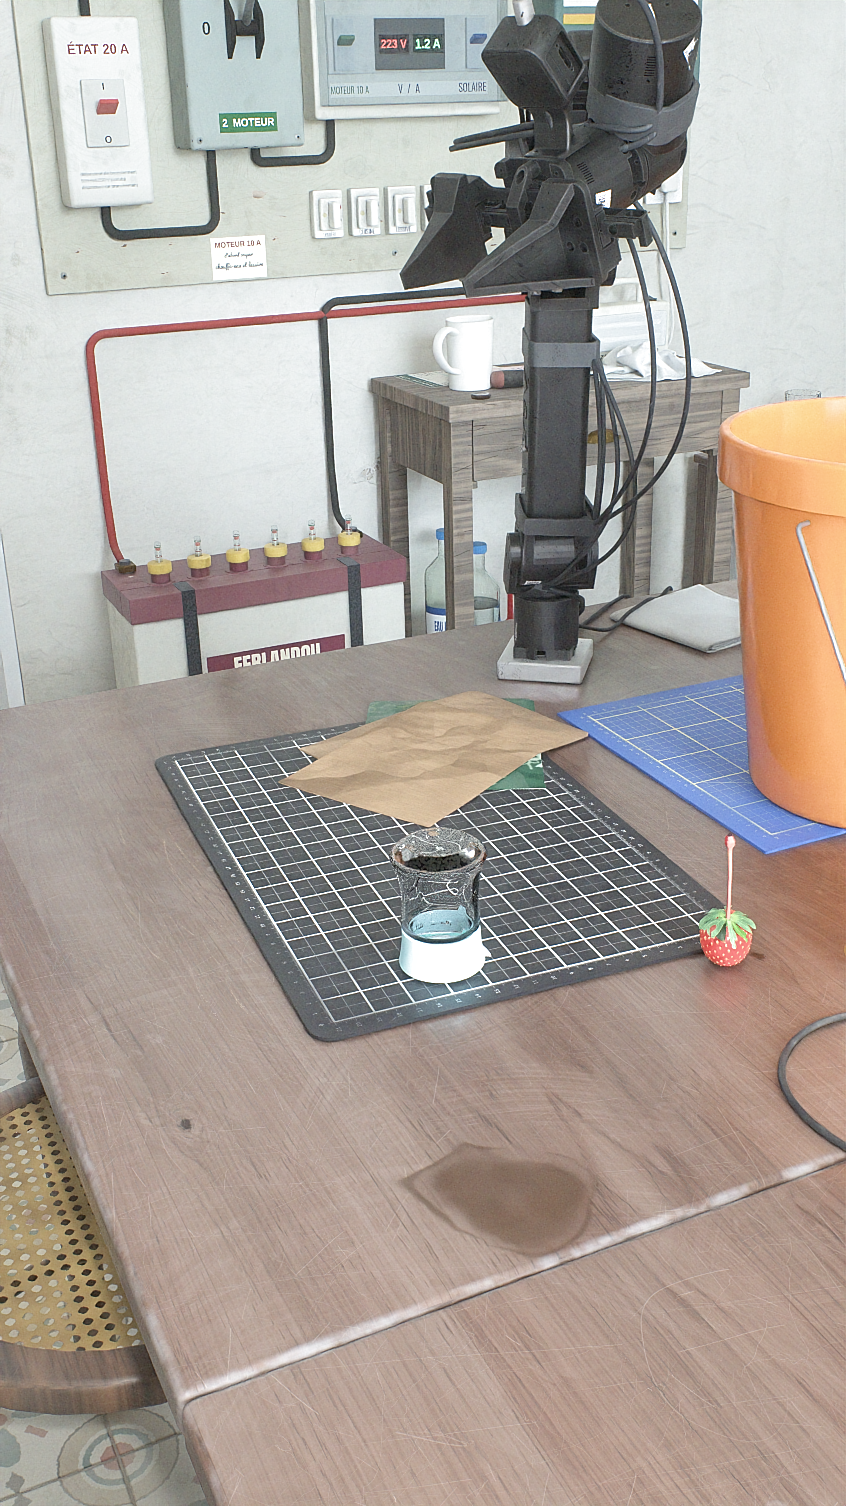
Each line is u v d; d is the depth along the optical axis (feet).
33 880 3.509
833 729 3.499
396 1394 2.093
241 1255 2.353
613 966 3.083
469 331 8.630
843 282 10.640
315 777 3.964
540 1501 1.929
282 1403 2.084
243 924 3.298
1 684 9.236
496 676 4.663
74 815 3.825
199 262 8.626
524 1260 2.327
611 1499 1.929
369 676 4.691
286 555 9.037
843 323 10.764
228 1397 2.096
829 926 3.228
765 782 3.747
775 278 10.387
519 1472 1.970
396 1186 2.493
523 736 4.166
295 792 3.895
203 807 3.826
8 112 7.984
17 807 3.877
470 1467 1.979
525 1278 2.297
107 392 8.722
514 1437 2.021
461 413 8.418
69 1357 3.464
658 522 10.690
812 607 3.393
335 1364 2.146
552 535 4.355
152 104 8.219
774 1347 2.154
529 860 3.518
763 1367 2.121
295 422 9.274
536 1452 1.998
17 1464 5.024
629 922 3.245
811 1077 2.739
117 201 8.102
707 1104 2.673
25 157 8.096
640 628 5.011
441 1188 2.480
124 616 8.476
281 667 4.785
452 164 9.059
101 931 3.285
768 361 10.605
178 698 4.558
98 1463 5.025
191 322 8.733
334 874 3.478
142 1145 2.607
